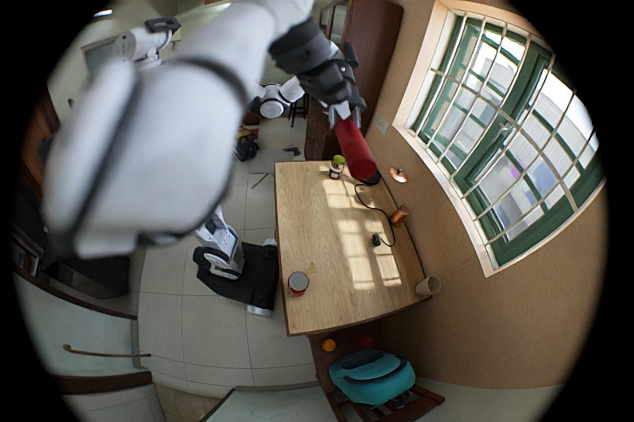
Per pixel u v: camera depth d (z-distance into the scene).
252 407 0.568
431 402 0.300
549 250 0.127
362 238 0.749
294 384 0.912
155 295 1.090
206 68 0.050
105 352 0.387
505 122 0.263
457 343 0.432
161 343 0.887
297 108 2.539
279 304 1.245
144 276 1.149
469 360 0.339
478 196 0.500
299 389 0.834
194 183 0.078
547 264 0.129
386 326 1.020
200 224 0.122
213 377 0.855
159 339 0.900
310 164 0.971
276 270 1.200
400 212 0.728
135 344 0.755
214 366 0.908
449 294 0.533
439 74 0.441
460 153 0.674
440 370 0.472
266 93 0.447
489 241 0.412
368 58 0.612
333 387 0.634
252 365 0.969
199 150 0.064
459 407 0.204
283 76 2.096
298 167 0.947
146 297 1.055
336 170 0.860
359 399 0.372
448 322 0.511
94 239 0.050
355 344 0.768
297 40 0.132
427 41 0.338
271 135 2.414
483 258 0.404
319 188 0.876
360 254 0.707
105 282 0.696
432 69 0.463
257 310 1.028
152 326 0.939
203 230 0.550
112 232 0.067
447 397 0.301
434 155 0.702
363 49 0.564
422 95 0.621
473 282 0.418
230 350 1.004
